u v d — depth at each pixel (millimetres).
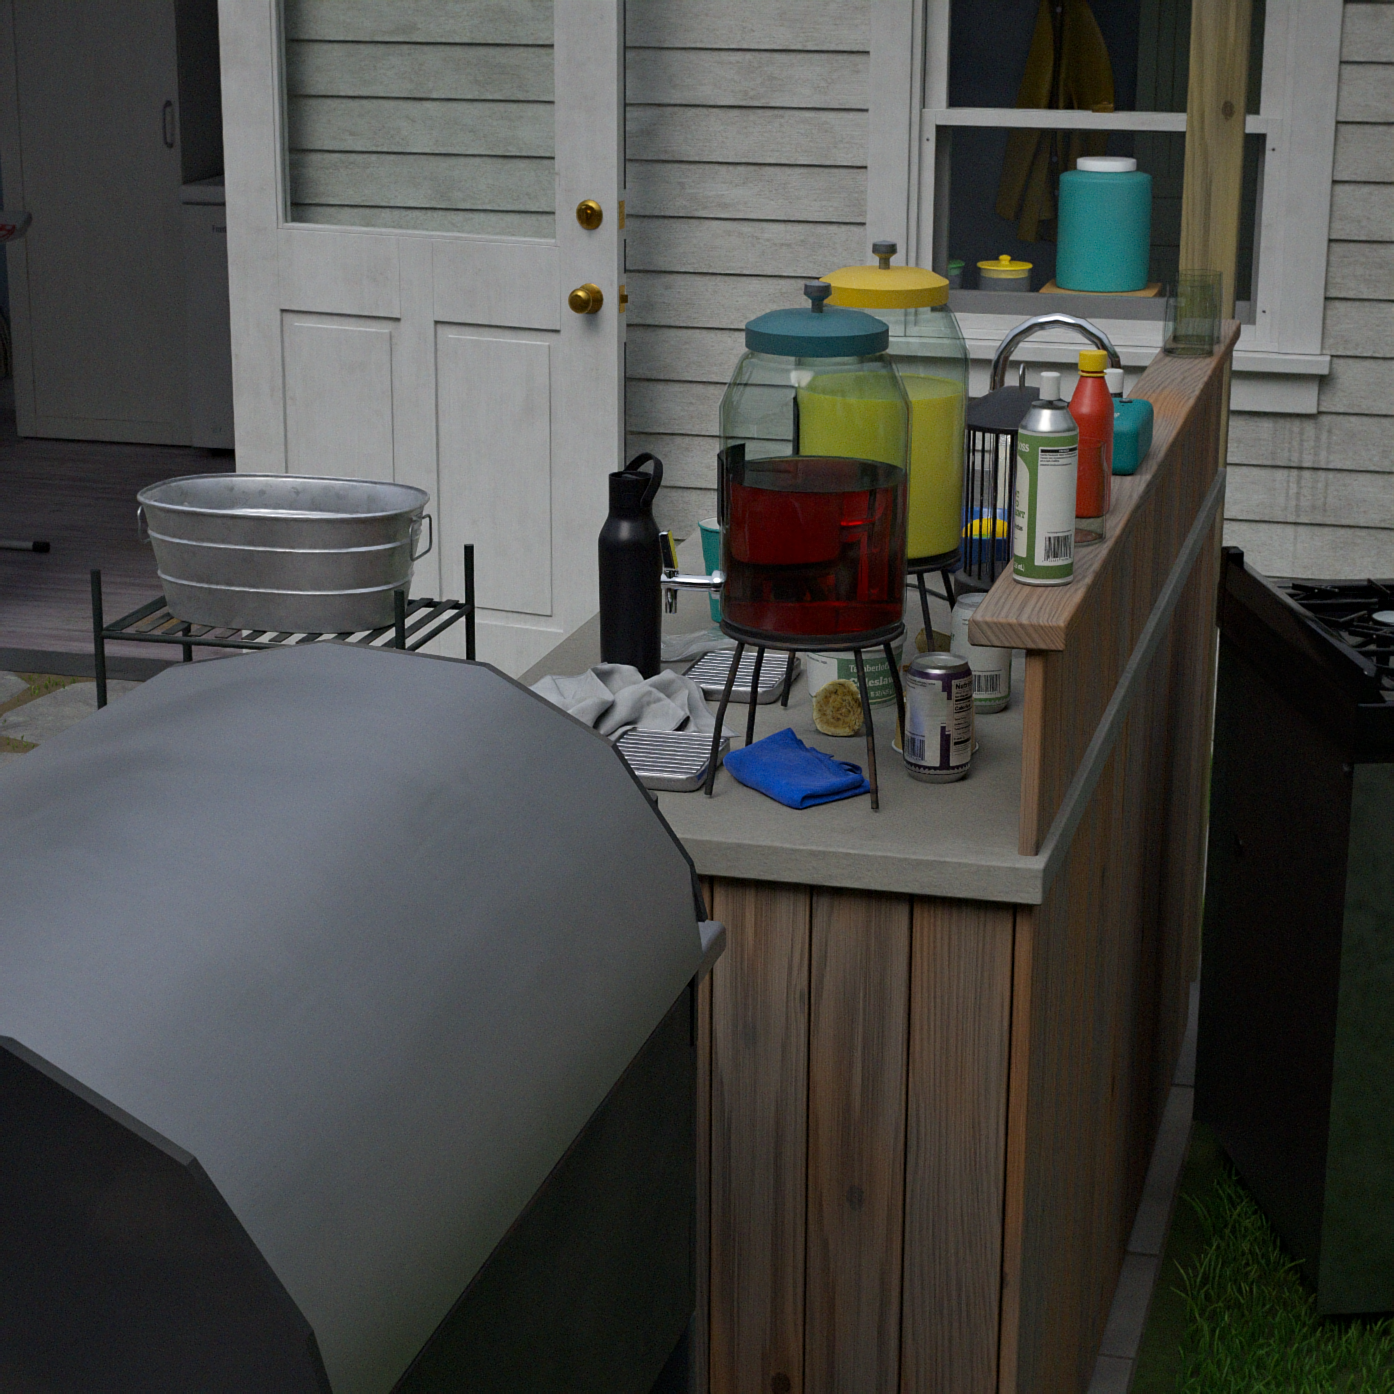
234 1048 1627
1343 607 3914
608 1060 2024
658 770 2931
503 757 2122
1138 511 3185
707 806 2876
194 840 1833
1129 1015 3746
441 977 1835
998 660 3173
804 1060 2849
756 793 2917
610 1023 2034
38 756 2067
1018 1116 2809
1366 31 5736
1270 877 3952
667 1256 2234
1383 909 3582
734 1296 2937
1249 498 6034
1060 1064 3045
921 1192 2854
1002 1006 2782
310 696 2136
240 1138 1565
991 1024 2790
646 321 6256
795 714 3189
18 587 7625
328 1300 1557
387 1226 1641
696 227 6181
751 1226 2911
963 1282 2869
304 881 1824
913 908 2781
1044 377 2751
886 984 2806
